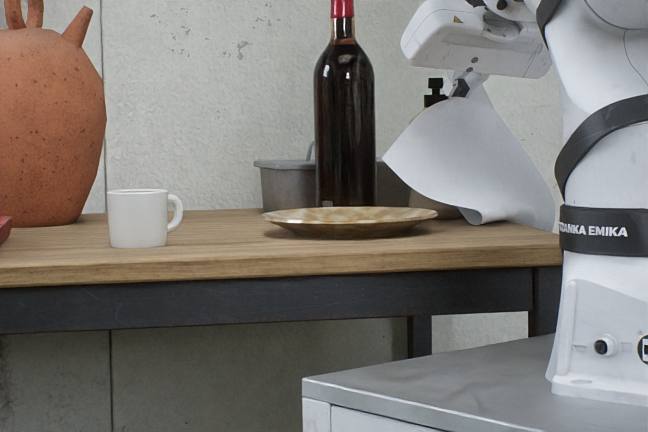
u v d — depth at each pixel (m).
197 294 1.401
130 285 1.390
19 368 1.982
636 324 1.061
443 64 1.667
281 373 2.045
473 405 1.049
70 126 1.721
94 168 1.781
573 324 1.097
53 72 1.713
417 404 1.060
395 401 1.079
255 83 2.013
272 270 1.381
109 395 2.006
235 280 1.407
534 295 1.460
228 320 1.408
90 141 1.755
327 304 1.424
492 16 1.673
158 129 1.994
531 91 2.083
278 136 2.023
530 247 1.425
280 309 1.416
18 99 1.695
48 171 1.720
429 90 2.057
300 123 2.028
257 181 2.022
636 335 1.061
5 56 1.711
